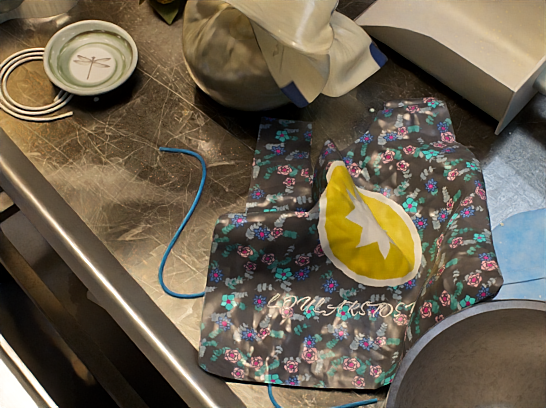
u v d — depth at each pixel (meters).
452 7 1.127
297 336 0.921
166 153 1.020
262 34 0.943
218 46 0.974
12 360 0.901
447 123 1.026
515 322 0.864
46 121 1.032
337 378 0.903
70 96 1.046
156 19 1.106
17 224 1.919
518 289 0.960
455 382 0.886
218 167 1.015
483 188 0.944
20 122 1.030
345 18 0.989
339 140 1.038
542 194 1.017
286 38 0.914
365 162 1.013
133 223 0.978
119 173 1.006
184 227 0.979
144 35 1.094
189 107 1.050
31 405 0.899
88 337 1.581
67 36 1.065
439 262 0.890
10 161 0.974
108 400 1.753
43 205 0.946
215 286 0.935
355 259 0.930
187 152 1.019
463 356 0.882
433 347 0.846
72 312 1.833
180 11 1.114
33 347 1.796
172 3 1.104
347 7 1.128
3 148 0.991
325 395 0.901
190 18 0.997
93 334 1.814
